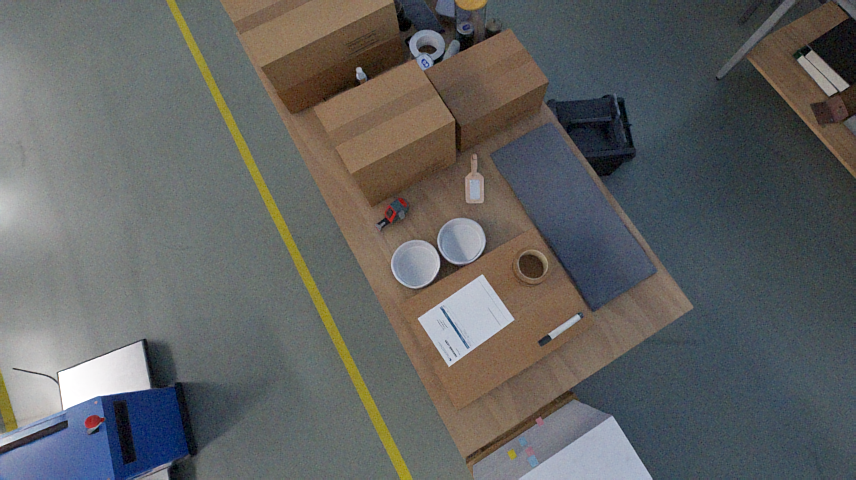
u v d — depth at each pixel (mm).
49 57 2273
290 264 1983
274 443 1774
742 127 2215
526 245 1123
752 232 2057
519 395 1133
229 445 1769
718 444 1796
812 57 2013
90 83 2233
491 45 1247
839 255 2032
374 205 1275
